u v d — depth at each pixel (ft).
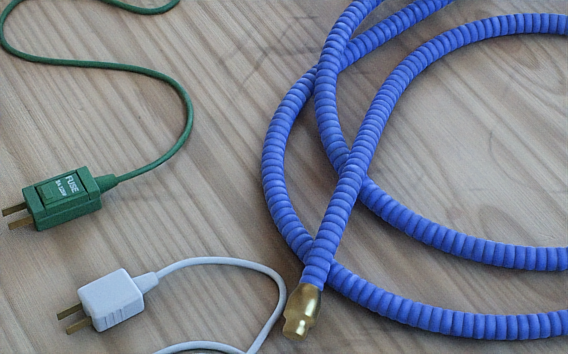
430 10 3.035
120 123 2.856
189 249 2.606
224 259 2.553
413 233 2.578
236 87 2.924
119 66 2.964
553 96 2.877
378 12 3.087
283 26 3.061
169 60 2.991
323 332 2.459
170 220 2.660
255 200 2.691
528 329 2.399
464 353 2.418
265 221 2.651
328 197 2.691
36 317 2.501
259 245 2.609
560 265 2.509
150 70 2.949
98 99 2.909
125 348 2.446
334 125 2.752
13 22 3.097
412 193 2.693
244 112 2.869
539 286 2.520
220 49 3.012
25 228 2.656
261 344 2.421
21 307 2.519
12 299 2.533
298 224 2.579
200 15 3.097
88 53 3.015
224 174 2.743
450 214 2.651
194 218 2.662
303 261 2.542
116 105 2.895
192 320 2.487
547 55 2.968
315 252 2.470
